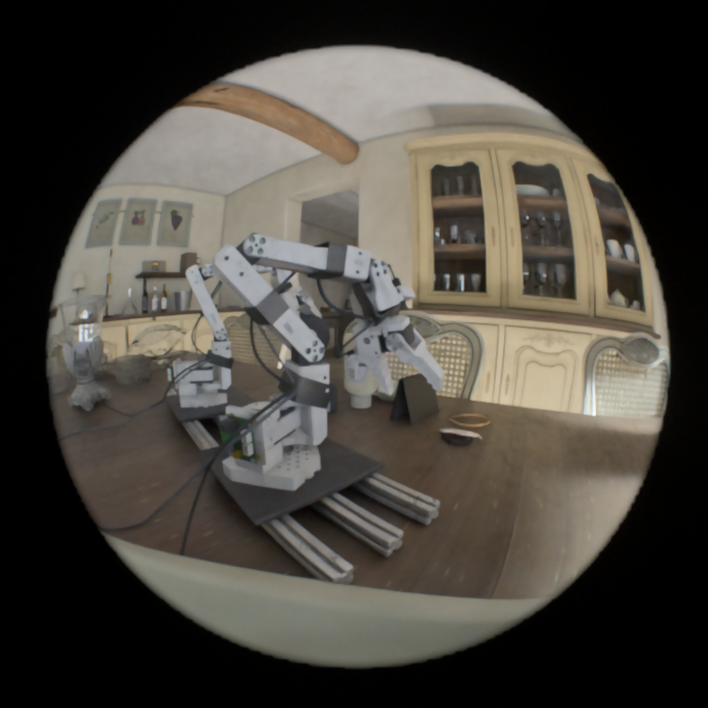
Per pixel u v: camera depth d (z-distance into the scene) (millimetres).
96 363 473
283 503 239
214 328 485
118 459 295
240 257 243
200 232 2941
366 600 64
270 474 262
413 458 384
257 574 71
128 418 441
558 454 353
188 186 2584
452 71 904
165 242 2561
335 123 1770
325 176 2325
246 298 257
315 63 930
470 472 338
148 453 335
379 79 1159
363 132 1919
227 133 1688
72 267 1548
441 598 62
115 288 2154
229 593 64
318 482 279
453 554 202
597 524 176
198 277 456
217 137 1710
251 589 65
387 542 202
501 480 311
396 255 2097
